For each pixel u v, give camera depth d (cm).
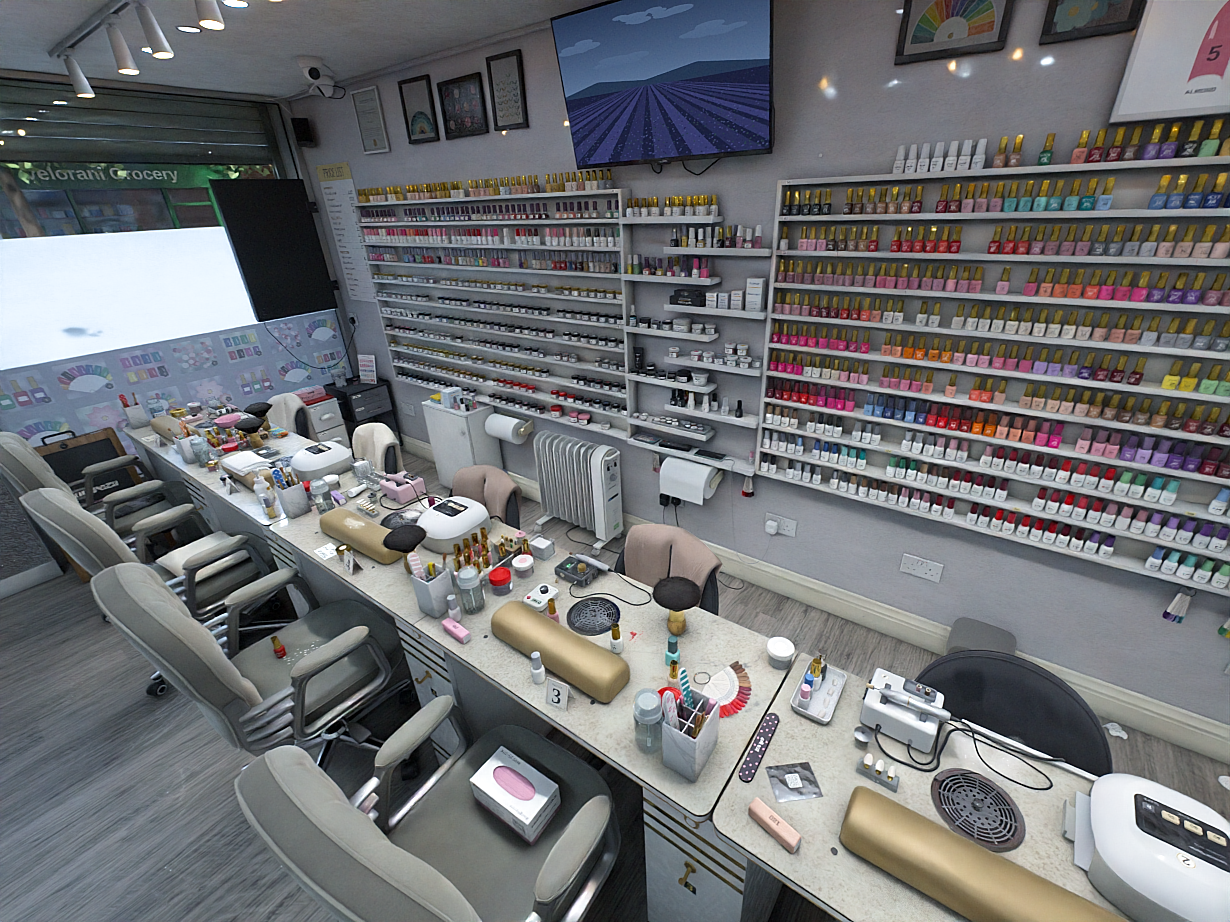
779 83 183.2
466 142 275.5
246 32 220.1
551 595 151.6
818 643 235.9
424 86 276.5
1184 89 126.8
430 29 226.5
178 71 274.7
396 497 204.0
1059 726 119.8
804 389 213.4
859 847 89.9
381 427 268.0
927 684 133.9
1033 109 149.4
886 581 231.2
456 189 284.7
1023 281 164.8
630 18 186.8
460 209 296.2
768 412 227.0
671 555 176.4
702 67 182.3
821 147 183.1
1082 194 149.8
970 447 191.3
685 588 132.5
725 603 261.3
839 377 207.6
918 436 194.8
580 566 158.0
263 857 166.7
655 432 275.6
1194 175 136.6
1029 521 184.7
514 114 250.5
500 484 216.9
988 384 175.8
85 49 232.7
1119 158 139.7
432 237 311.5
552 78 232.9
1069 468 171.9
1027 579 197.4
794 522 246.1
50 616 272.5
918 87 162.1
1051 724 121.0
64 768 196.5
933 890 84.1
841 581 244.5
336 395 397.2
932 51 155.7
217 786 188.0
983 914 80.4
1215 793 172.5
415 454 430.2
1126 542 174.9
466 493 228.2
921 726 105.1
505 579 153.1
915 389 188.9
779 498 246.9
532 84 239.8
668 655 127.9
